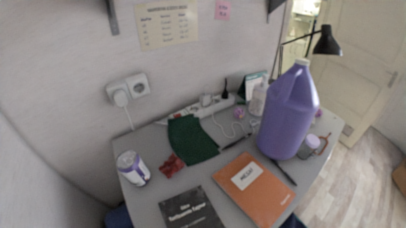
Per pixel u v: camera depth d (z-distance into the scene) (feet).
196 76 1.890
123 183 1.183
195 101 2.146
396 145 3.681
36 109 0.856
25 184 0.649
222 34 1.713
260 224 0.901
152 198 1.100
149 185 1.194
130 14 1.018
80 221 1.230
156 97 1.719
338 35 3.174
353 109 3.646
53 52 0.765
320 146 1.495
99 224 1.617
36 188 0.781
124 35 1.104
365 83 2.991
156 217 0.974
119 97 1.221
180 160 1.362
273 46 2.453
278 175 1.260
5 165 0.477
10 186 0.455
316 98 0.948
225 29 1.689
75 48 0.887
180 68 1.682
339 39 3.218
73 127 1.231
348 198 2.730
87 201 1.683
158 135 1.679
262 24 1.972
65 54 0.851
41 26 0.574
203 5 1.338
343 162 3.718
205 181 1.247
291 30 7.401
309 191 3.178
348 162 3.680
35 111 0.854
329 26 1.260
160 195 1.128
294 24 7.030
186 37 1.478
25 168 0.731
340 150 4.128
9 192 0.418
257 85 1.762
